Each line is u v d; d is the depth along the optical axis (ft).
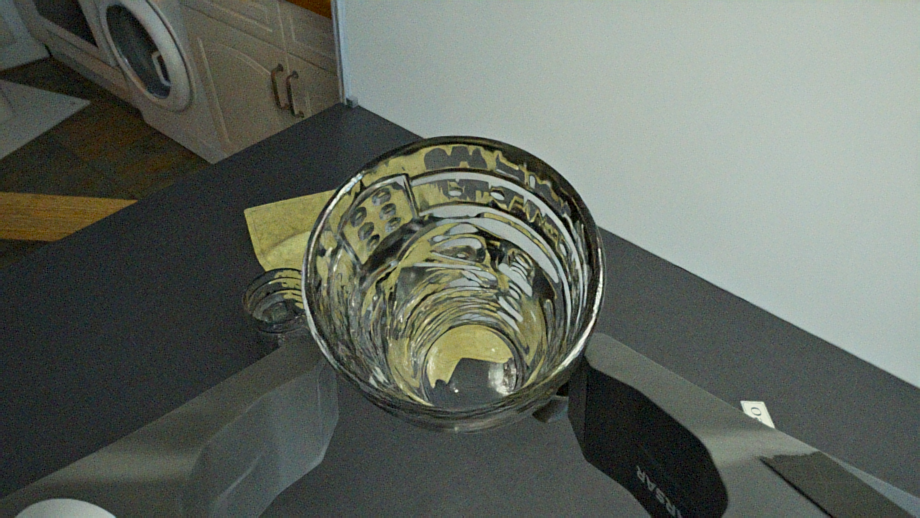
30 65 8.712
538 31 2.451
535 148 2.843
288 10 4.401
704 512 0.290
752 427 0.310
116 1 5.815
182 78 6.061
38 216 4.096
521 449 1.931
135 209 2.671
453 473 1.848
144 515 0.242
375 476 1.820
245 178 2.917
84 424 1.868
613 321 2.398
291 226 2.653
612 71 2.337
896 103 1.782
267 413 0.357
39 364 2.019
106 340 2.117
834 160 1.992
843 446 2.044
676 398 0.344
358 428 1.938
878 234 2.039
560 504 1.802
